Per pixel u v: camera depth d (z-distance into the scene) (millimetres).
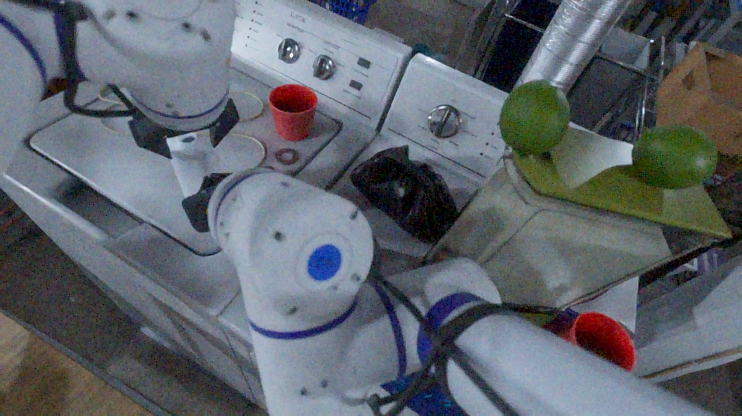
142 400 1192
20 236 1573
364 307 347
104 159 762
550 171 365
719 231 374
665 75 1818
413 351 342
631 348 607
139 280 761
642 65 1772
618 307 766
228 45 309
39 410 572
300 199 266
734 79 1128
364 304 350
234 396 1341
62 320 1410
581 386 204
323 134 913
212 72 318
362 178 789
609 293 783
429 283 376
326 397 323
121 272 807
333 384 322
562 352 233
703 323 871
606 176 379
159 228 702
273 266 254
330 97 958
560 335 650
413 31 3171
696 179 357
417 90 881
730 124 912
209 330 751
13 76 224
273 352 307
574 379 210
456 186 893
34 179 713
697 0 3381
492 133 852
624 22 3216
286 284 263
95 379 607
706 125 937
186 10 273
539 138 339
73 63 271
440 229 784
